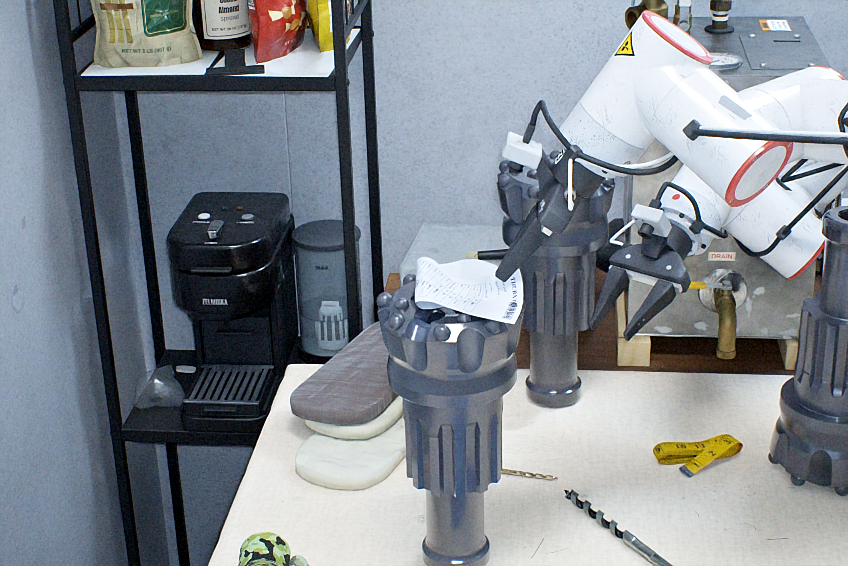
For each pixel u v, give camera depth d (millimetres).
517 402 1925
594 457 1794
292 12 2034
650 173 1341
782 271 1731
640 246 1685
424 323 1440
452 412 1467
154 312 2431
